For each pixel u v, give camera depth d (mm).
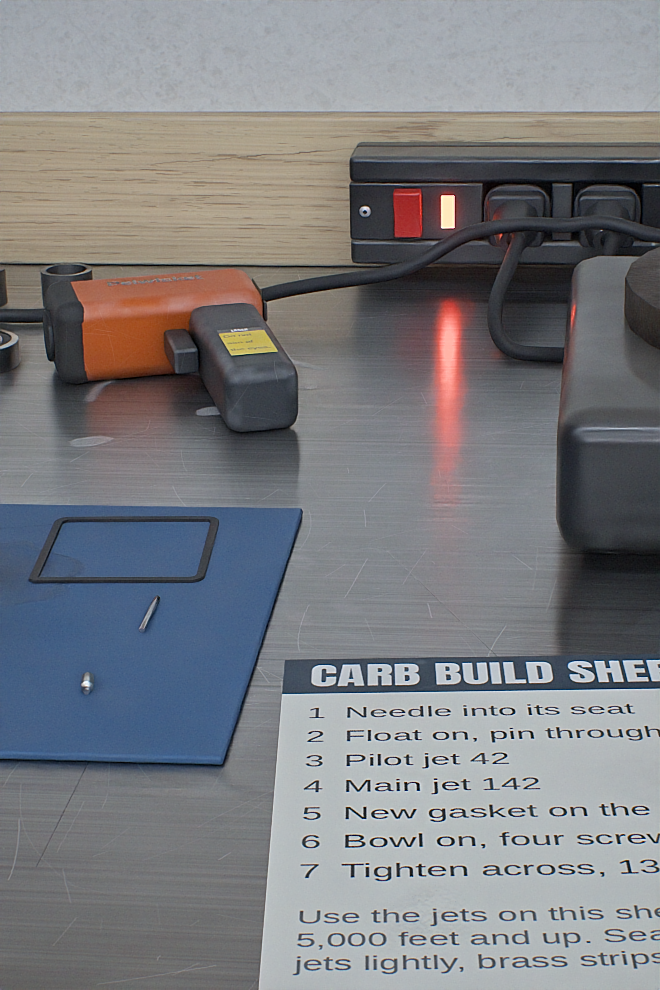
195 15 1206
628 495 789
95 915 600
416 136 1191
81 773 675
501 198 1141
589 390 808
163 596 793
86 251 1234
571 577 808
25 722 702
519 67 1195
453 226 1162
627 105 1195
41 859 628
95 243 1232
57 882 616
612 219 1086
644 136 1177
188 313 1030
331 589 803
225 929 592
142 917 598
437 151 1165
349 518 869
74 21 1214
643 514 791
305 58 1207
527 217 1093
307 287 1114
